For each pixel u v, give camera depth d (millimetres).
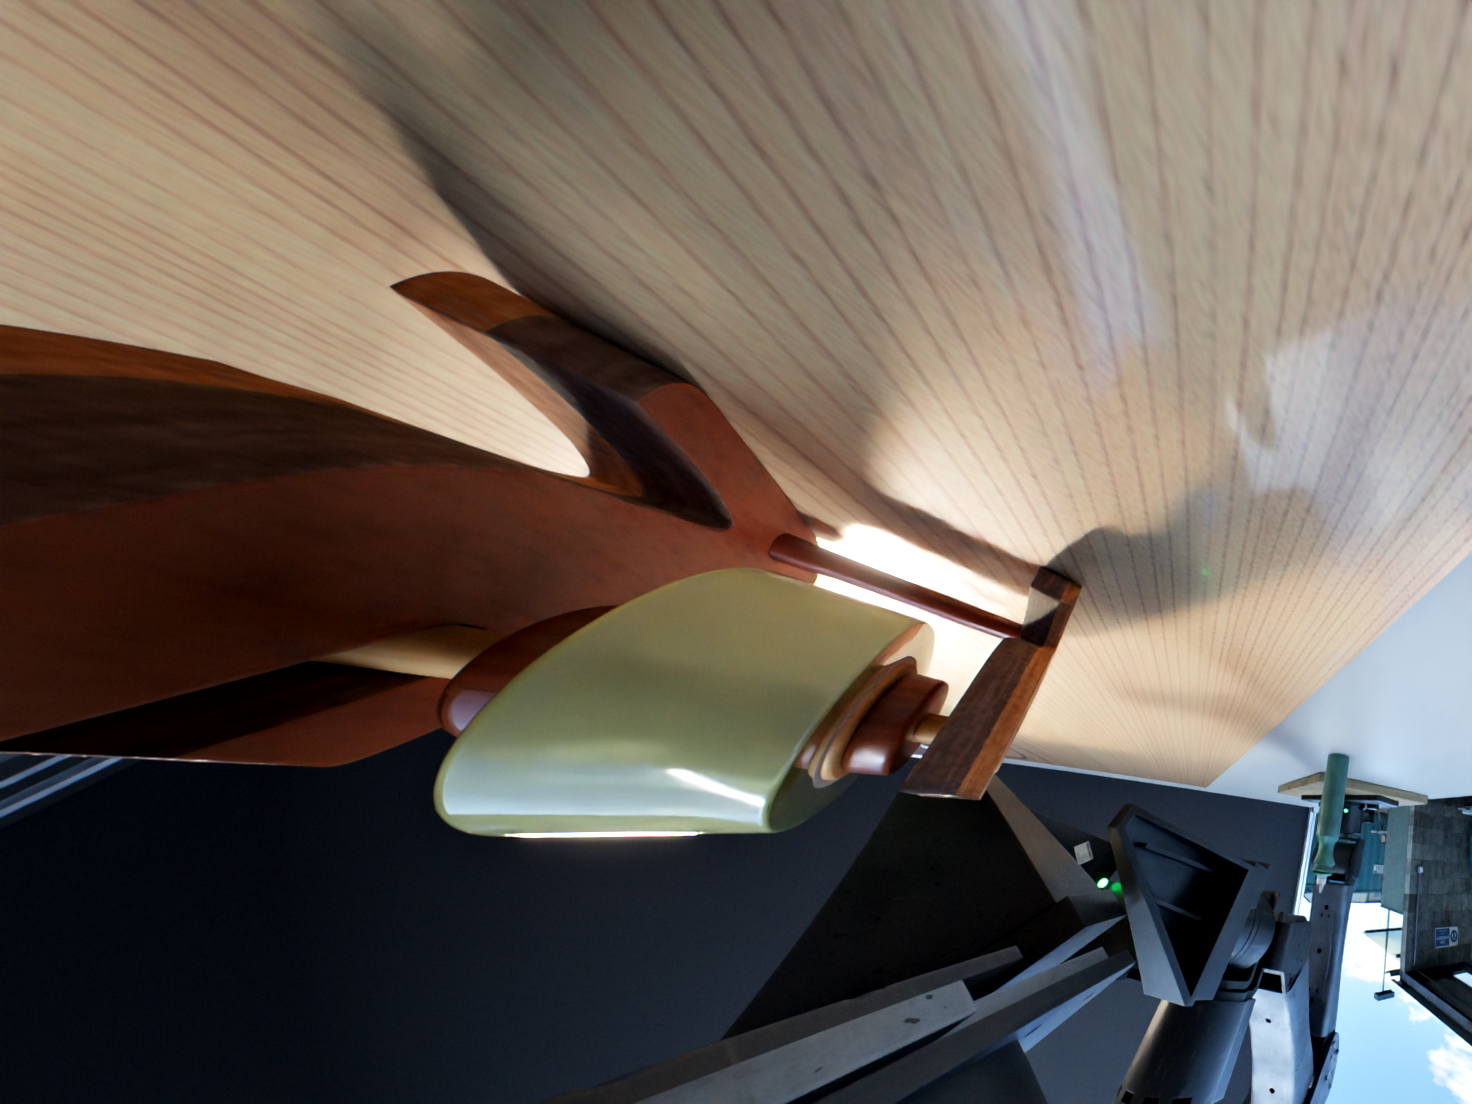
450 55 67
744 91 60
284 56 72
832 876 583
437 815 505
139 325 117
